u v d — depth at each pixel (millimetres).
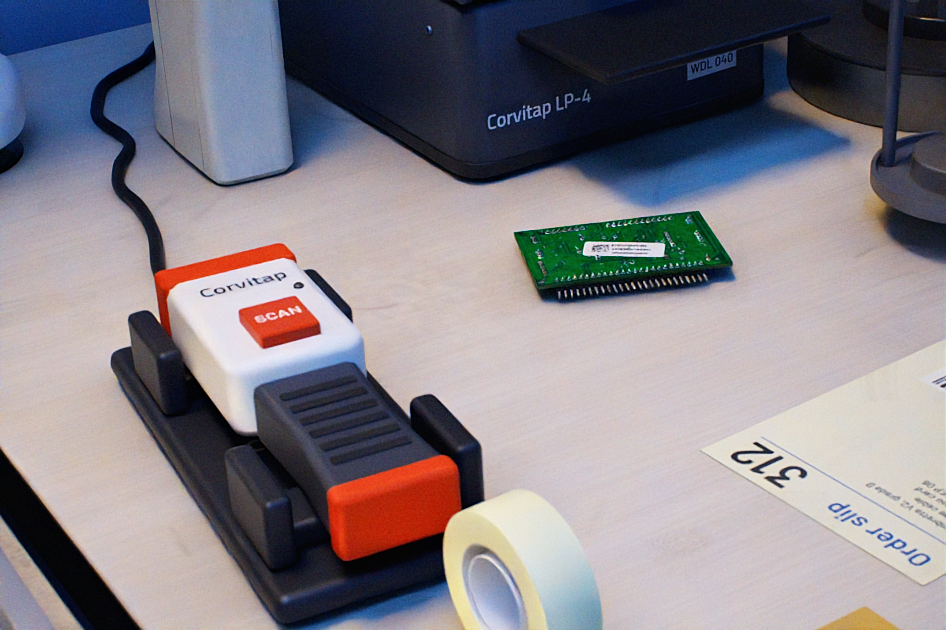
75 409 729
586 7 883
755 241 827
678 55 830
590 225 829
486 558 559
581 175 898
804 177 883
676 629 590
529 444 690
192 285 696
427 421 633
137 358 710
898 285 784
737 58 944
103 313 799
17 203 903
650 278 785
